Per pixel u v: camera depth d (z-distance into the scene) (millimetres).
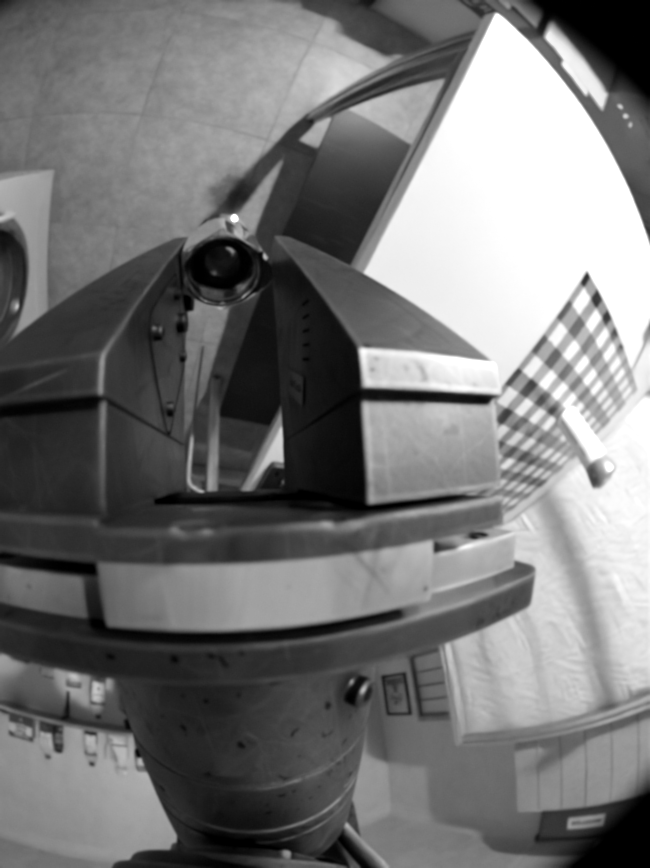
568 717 358
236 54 434
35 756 834
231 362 1402
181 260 80
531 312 278
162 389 67
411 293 275
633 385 368
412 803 982
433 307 286
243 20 321
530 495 704
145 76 455
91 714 1177
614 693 260
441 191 189
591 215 155
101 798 816
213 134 667
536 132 110
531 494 700
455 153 157
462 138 144
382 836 765
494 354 332
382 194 679
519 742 480
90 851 487
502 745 759
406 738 1353
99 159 662
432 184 186
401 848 584
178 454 88
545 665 531
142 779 1001
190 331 1260
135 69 425
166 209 858
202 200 851
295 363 76
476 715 675
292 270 72
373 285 59
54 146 570
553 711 418
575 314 268
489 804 566
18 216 582
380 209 249
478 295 270
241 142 698
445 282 262
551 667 507
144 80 467
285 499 79
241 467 2006
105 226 862
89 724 1065
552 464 582
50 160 606
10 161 546
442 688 1303
